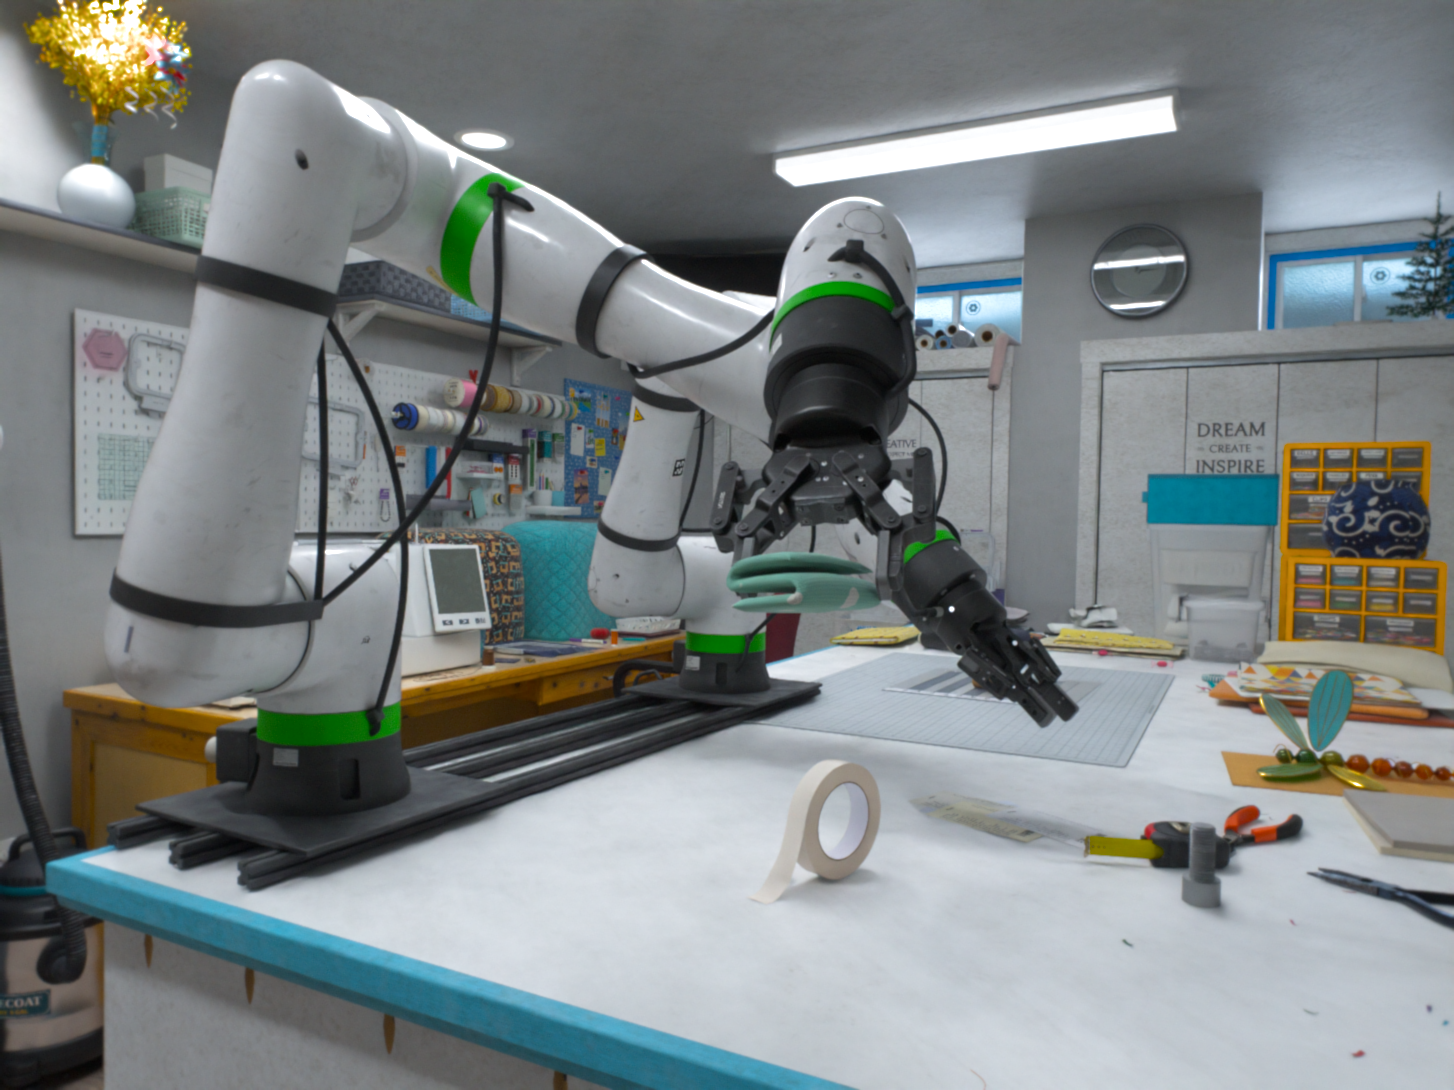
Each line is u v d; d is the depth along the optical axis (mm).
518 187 931
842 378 666
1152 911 843
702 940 769
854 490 627
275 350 799
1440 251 3553
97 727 2457
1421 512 2083
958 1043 625
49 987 2091
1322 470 2286
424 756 1268
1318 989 706
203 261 785
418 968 714
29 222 2314
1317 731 1335
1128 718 1652
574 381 4309
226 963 844
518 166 3531
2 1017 2067
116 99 2382
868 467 642
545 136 3243
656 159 3436
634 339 900
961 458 4194
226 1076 846
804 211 3993
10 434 2406
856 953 751
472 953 740
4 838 2421
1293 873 941
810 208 3953
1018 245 4433
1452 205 3776
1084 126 2920
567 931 782
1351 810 1135
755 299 1491
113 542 2628
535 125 3152
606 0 2375
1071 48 2575
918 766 1320
